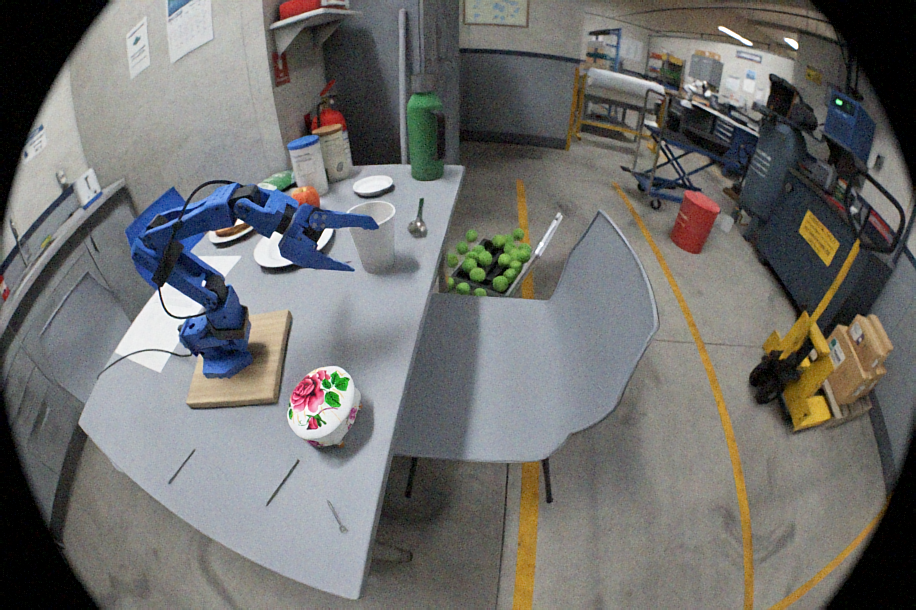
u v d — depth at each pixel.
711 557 0.679
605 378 0.544
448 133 1.865
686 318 1.505
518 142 3.337
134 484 0.762
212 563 0.657
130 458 0.283
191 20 0.526
